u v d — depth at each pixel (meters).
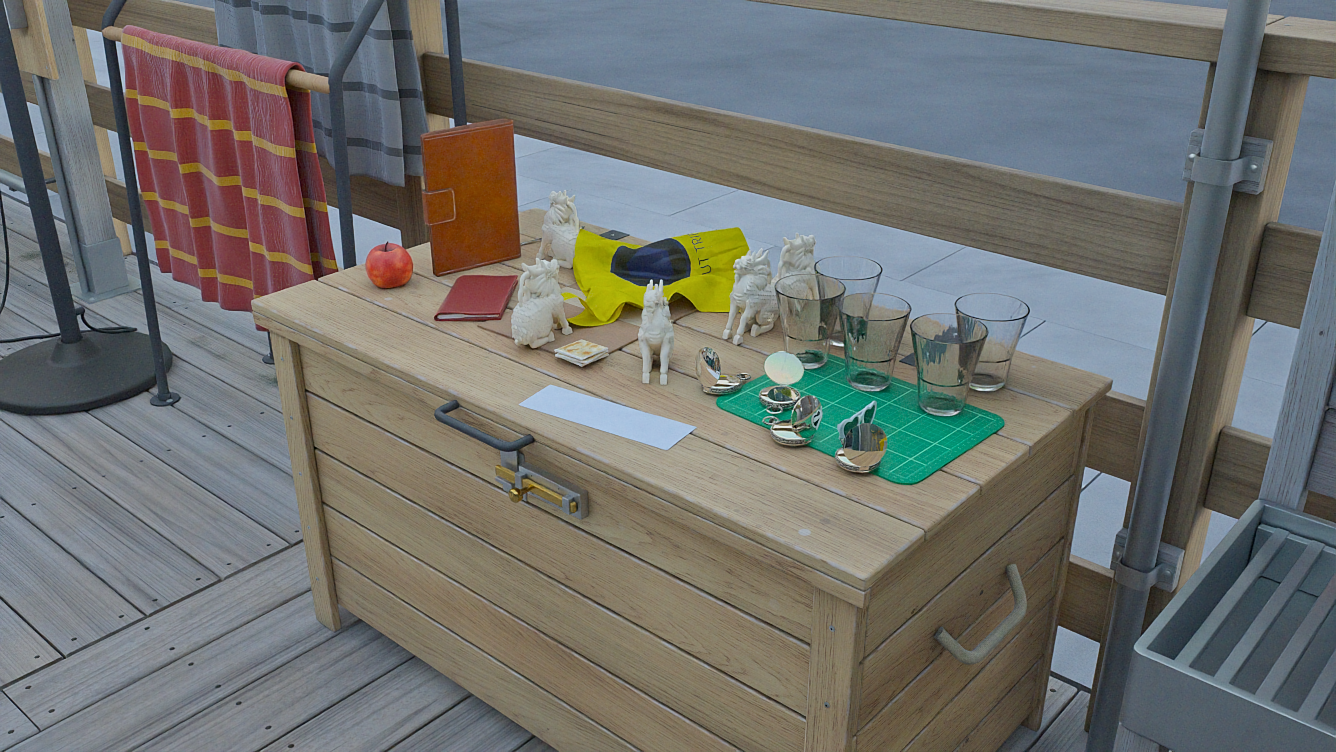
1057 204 1.637
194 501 2.469
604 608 1.567
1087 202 1.608
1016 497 1.514
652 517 1.436
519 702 1.784
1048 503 1.611
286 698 1.938
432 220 1.888
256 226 2.342
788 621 1.340
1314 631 1.282
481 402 1.544
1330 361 1.373
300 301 1.846
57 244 2.837
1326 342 1.369
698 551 1.401
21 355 3.010
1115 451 1.703
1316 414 1.404
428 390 1.608
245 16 2.510
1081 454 1.645
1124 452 1.695
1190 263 1.445
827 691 1.313
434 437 1.693
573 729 1.710
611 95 2.114
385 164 2.345
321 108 2.431
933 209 1.766
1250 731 1.165
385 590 1.948
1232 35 1.330
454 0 2.172
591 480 1.440
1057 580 1.739
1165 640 1.278
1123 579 1.646
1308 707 1.177
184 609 2.147
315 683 1.970
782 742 1.417
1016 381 1.590
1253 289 1.503
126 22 3.179
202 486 2.530
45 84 3.215
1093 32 1.473
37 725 1.883
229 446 2.673
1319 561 1.429
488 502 1.658
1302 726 1.128
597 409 1.524
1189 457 1.597
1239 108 1.357
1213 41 1.386
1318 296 1.359
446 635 1.861
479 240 1.953
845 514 1.305
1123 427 1.683
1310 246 1.442
